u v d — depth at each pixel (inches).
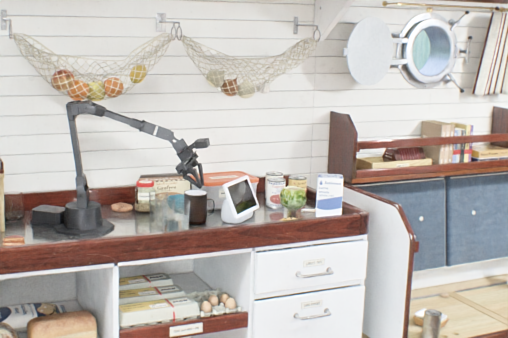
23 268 87.89
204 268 117.47
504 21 134.26
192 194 104.29
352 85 129.72
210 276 115.27
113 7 110.77
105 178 114.21
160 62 115.01
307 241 103.56
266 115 123.78
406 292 108.61
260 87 113.31
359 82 124.36
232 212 104.18
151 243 94.07
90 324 96.35
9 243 92.98
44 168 110.17
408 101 135.14
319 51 126.05
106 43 111.13
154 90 115.27
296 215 111.17
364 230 107.18
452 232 139.03
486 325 123.10
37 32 106.82
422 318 122.17
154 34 113.95
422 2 133.21
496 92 139.01
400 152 130.67
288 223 101.84
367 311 118.19
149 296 103.77
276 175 119.28
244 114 122.12
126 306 99.62
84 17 109.29
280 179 116.70
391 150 130.58
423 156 132.04
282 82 124.07
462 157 135.46
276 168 126.07
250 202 108.80
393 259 111.43
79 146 100.91
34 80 107.65
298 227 102.54
